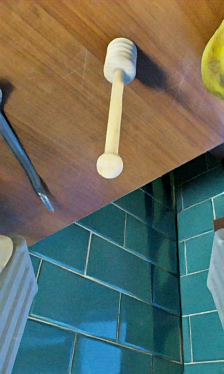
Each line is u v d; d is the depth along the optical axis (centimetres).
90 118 26.5
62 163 31.2
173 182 104.2
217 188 90.0
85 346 56.0
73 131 27.8
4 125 27.5
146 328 68.2
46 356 50.4
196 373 68.3
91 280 63.2
